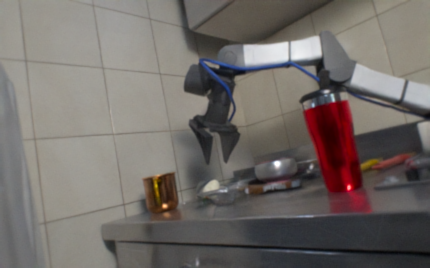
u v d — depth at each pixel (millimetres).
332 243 357
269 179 902
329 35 708
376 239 322
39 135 773
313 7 1059
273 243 416
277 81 1214
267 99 1251
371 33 961
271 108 1239
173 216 642
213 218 502
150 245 647
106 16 983
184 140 1082
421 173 490
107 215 842
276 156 1197
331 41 706
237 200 691
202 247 529
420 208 296
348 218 342
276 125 1226
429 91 687
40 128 778
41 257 681
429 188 386
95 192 834
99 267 798
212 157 1154
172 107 1079
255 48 740
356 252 346
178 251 579
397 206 325
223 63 719
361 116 994
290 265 405
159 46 1103
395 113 923
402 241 304
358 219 334
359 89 709
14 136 704
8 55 766
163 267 616
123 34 1011
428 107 683
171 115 1068
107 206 848
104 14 980
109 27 982
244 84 1333
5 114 710
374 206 350
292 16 1095
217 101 759
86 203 812
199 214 588
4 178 683
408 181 438
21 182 684
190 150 1090
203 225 516
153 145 991
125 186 896
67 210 777
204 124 769
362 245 332
